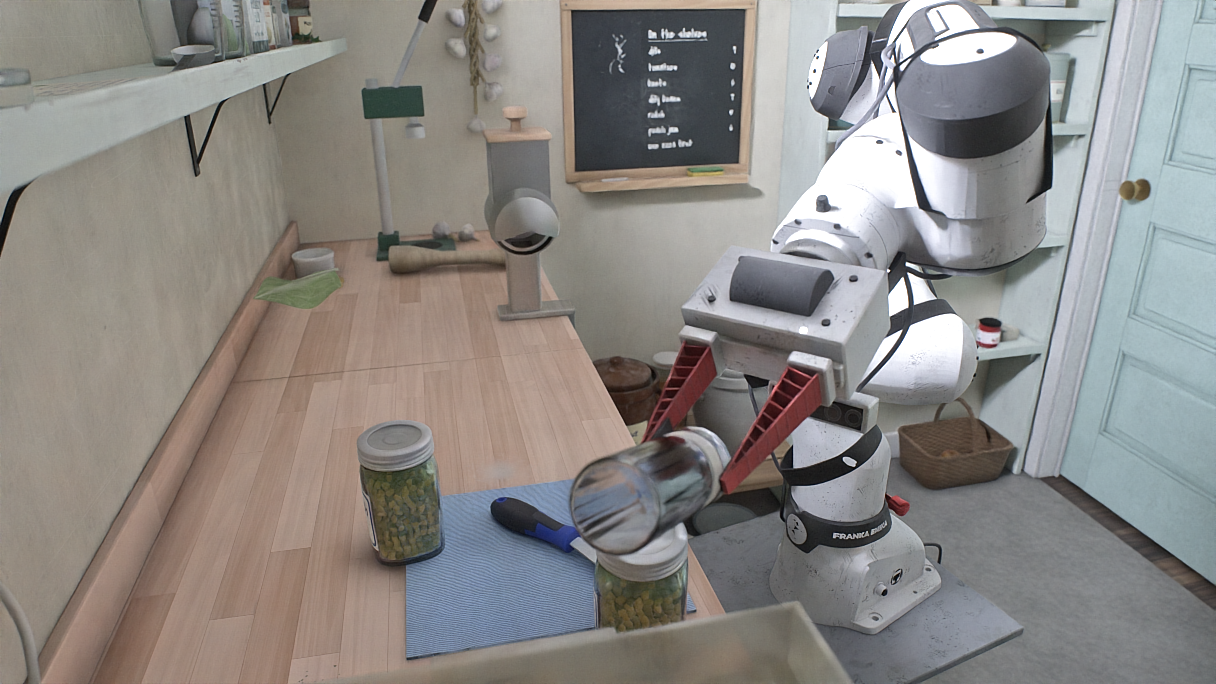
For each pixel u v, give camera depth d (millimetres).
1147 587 2025
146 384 907
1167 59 2000
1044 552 2178
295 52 1040
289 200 1952
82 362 745
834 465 883
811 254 570
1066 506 2382
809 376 505
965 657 895
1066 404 2442
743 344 549
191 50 748
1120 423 2283
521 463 988
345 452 1017
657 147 2099
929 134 534
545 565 797
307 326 1442
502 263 1750
